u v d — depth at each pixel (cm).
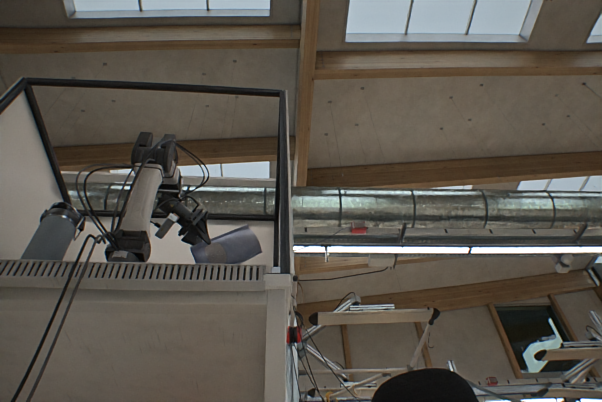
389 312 259.7
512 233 468.9
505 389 703.4
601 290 1088.0
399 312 260.0
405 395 148.1
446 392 144.6
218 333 97.1
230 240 138.4
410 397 147.0
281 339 79.3
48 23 627.3
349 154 752.7
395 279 1021.4
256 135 817.3
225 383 112.6
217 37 636.4
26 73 667.6
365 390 325.5
